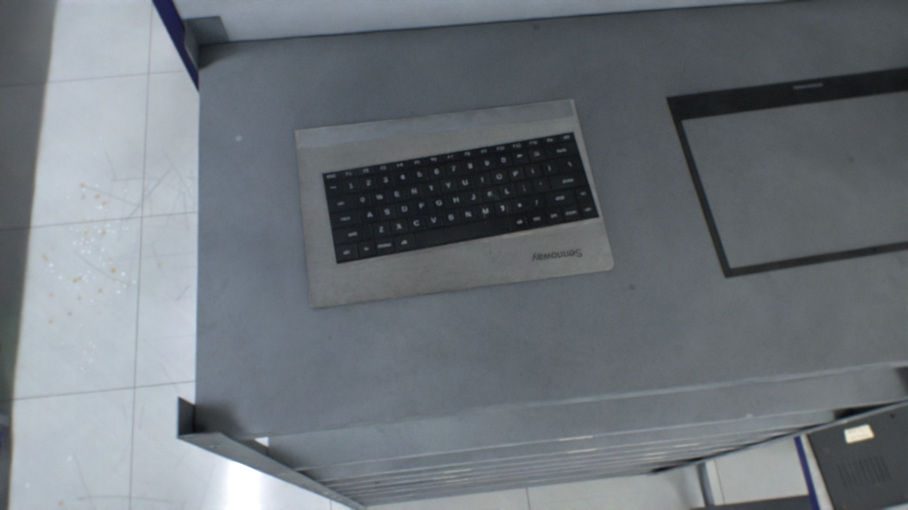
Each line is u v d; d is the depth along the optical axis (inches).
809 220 28.65
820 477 56.38
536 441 37.83
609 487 86.04
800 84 30.99
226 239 27.77
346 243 27.56
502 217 28.12
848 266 27.96
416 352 26.30
